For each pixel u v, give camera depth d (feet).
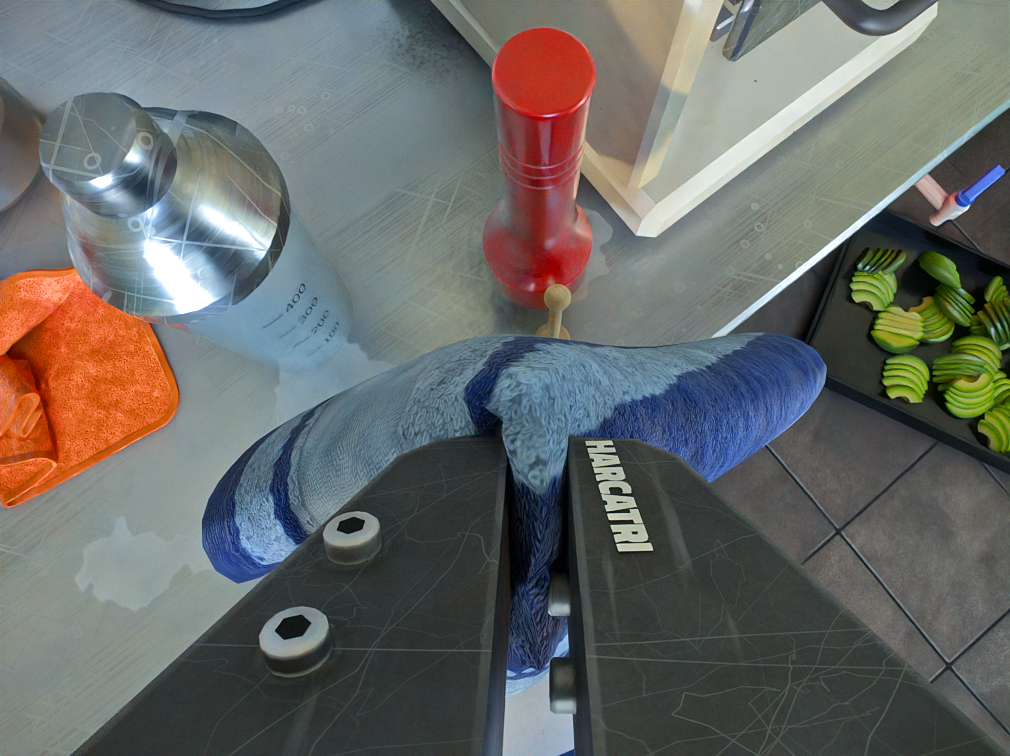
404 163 1.426
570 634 0.287
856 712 0.174
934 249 4.277
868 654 0.192
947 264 4.121
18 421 1.259
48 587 1.259
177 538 1.276
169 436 1.315
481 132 1.438
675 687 0.183
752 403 0.582
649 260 1.376
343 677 0.188
